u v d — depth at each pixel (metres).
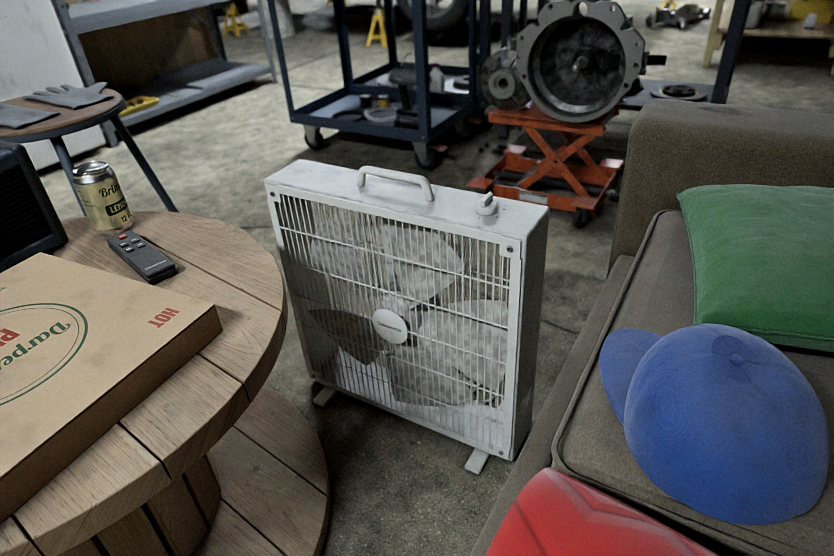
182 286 0.835
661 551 0.427
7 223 0.886
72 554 0.793
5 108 1.207
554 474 0.504
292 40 4.687
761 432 0.490
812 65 3.202
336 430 1.187
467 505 1.023
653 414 0.536
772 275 0.652
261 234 1.922
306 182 0.992
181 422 0.612
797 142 0.897
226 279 0.844
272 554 0.928
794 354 0.698
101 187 0.925
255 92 3.420
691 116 0.996
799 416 0.501
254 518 0.985
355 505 1.037
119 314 0.709
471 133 2.485
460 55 3.900
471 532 0.979
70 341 0.669
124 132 1.324
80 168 0.937
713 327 0.555
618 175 2.144
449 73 2.977
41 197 0.900
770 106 2.680
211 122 2.982
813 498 0.506
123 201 0.968
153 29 3.296
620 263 1.117
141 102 2.966
